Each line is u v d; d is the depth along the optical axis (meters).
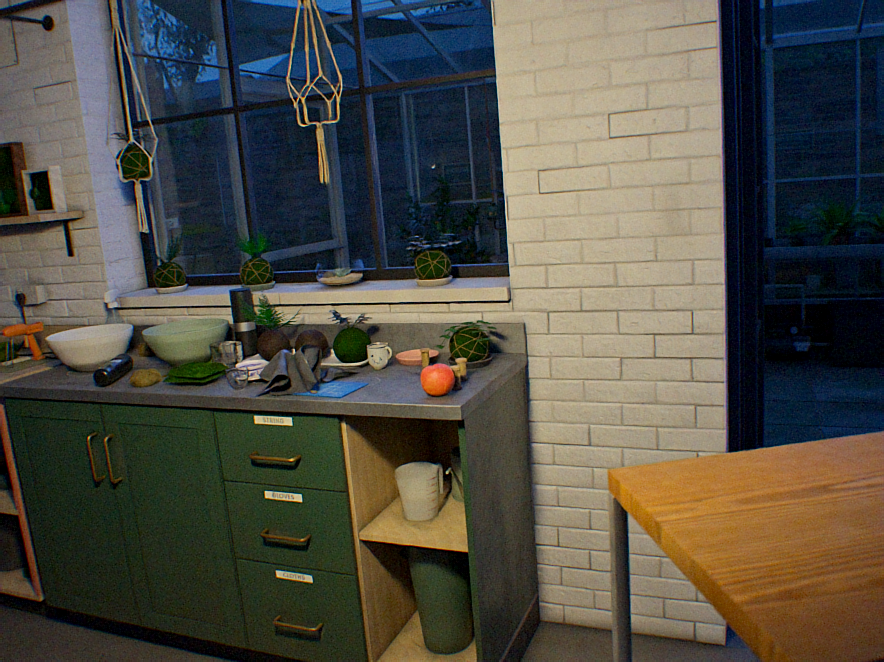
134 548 2.352
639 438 2.219
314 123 2.132
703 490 1.016
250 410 2.065
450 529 2.018
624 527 1.116
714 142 1.977
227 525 2.182
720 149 1.975
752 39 2.159
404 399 1.891
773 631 0.695
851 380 4.778
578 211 2.154
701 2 1.919
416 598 2.149
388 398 1.912
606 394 2.230
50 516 2.486
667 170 2.037
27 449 2.461
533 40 2.101
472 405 1.868
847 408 4.248
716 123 1.966
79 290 2.956
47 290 3.024
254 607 2.213
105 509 2.366
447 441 2.445
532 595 2.384
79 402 2.314
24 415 2.425
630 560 2.306
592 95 2.071
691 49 1.953
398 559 2.262
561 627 2.426
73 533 2.458
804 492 0.981
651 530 0.963
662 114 2.012
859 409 4.213
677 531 0.908
